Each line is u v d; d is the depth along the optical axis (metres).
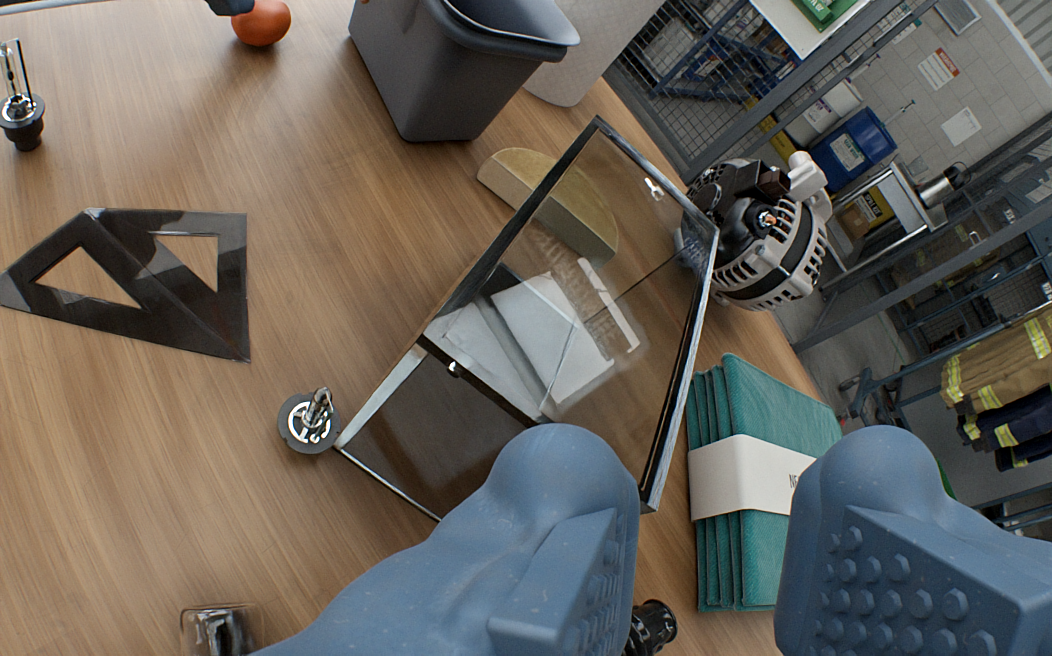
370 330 0.313
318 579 0.230
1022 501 3.751
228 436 0.238
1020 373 1.559
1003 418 1.701
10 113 0.199
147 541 0.192
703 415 0.418
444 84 0.344
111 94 0.271
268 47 0.368
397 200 0.371
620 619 0.059
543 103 0.550
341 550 0.244
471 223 0.402
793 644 0.055
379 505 0.267
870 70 3.764
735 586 0.323
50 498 0.173
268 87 0.350
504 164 0.411
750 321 0.583
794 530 0.059
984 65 3.025
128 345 0.225
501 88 0.381
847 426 2.511
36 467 0.174
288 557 0.227
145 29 0.306
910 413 2.607
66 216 0.227
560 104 0.564
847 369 2.841
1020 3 2.676
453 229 0.389
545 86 0.537
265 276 0.288
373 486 0.270
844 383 2.615
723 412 0.393
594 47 0.492
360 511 0.259
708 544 0.358
